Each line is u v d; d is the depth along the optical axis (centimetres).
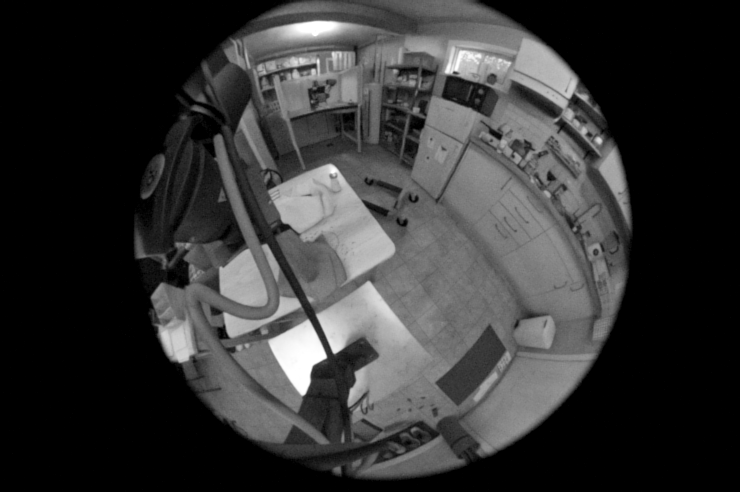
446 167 117.0
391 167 189.5
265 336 48.8
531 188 54.7
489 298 97.5
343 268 33.2
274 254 5.6
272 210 11.0
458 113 73.8
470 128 74.8
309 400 7.2
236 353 44.8
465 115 70.4
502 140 59.5
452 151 96.5
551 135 38.7
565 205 51.6
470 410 34.7
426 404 46.8
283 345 23.4
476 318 88.0
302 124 180.9
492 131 67.0
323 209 43.0
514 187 68.8
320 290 29.8
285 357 21.5
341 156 200.8
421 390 55.5
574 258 33.0
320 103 111.4
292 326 75.7
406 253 118.6
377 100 158.2
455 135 89.3
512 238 85.5
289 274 6.0
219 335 35.7
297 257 23.5
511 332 75.6
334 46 98.1
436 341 79.2
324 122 202.1
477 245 128.8
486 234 110.8
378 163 193.2
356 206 47.4
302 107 145.4
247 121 75.7
